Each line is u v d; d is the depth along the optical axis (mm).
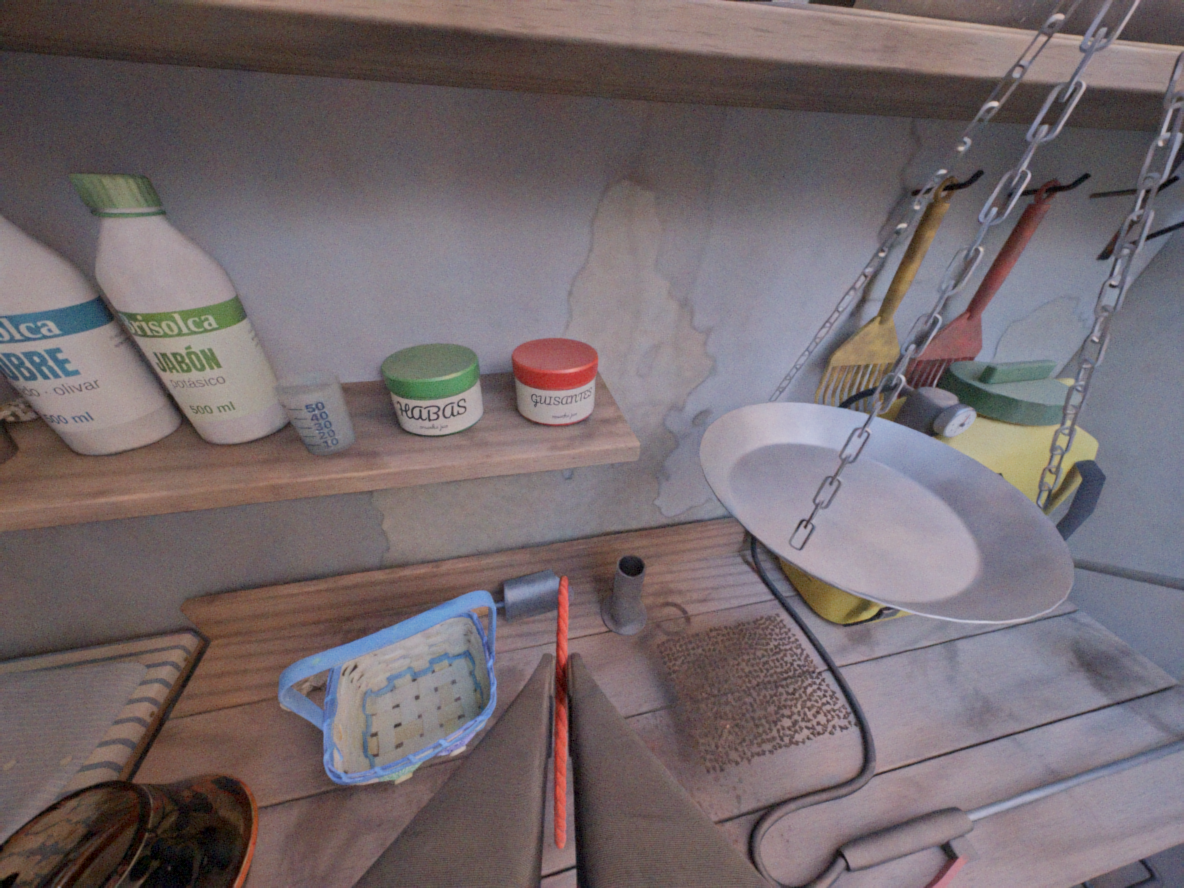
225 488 312
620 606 628
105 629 605
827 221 476
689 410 600
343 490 335
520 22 198
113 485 309
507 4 194
